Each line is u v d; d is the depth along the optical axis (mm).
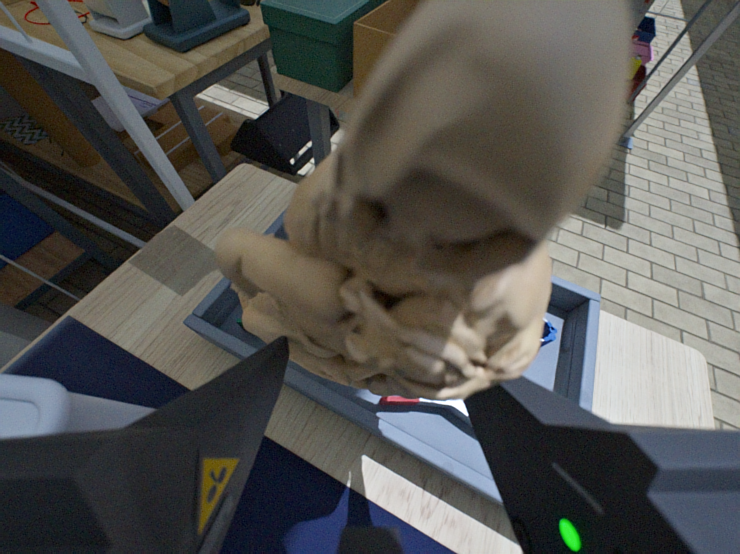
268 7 371
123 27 458
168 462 60
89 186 1081
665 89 1475
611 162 1620
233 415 82
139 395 250
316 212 52
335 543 209
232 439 82
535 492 72
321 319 68
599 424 63
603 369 288
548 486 67
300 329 102
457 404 230
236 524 211
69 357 262
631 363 293
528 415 73
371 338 59
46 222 838
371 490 227
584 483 57
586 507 57
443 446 231
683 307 1160
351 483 229
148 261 319
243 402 87
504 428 83
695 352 304
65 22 290
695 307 1163
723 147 1772
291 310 100
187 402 76
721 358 1056
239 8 510
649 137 1772
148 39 474
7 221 851
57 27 293
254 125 835
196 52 462
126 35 462
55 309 997
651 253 1294
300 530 211
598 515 54
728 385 1007
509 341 57
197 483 69
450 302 53
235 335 267
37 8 501
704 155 1709
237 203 370
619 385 281
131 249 1139
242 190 383
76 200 1247
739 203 1506
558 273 1206
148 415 71
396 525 216
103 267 1097
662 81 2171
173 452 61
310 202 53
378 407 243
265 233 287
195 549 69
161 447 58
